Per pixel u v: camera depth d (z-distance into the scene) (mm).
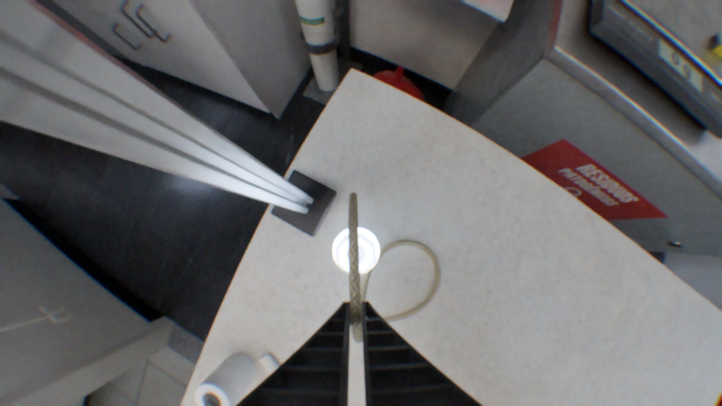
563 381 291
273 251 293
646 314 305
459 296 297
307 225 285
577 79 268
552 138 408
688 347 303
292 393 70
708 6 223
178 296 1065
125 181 1099
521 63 339
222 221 1107
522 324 297
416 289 296
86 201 1078
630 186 388
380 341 109
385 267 297
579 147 385
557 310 300
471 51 817
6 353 431
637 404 291
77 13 659
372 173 305
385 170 306
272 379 77
